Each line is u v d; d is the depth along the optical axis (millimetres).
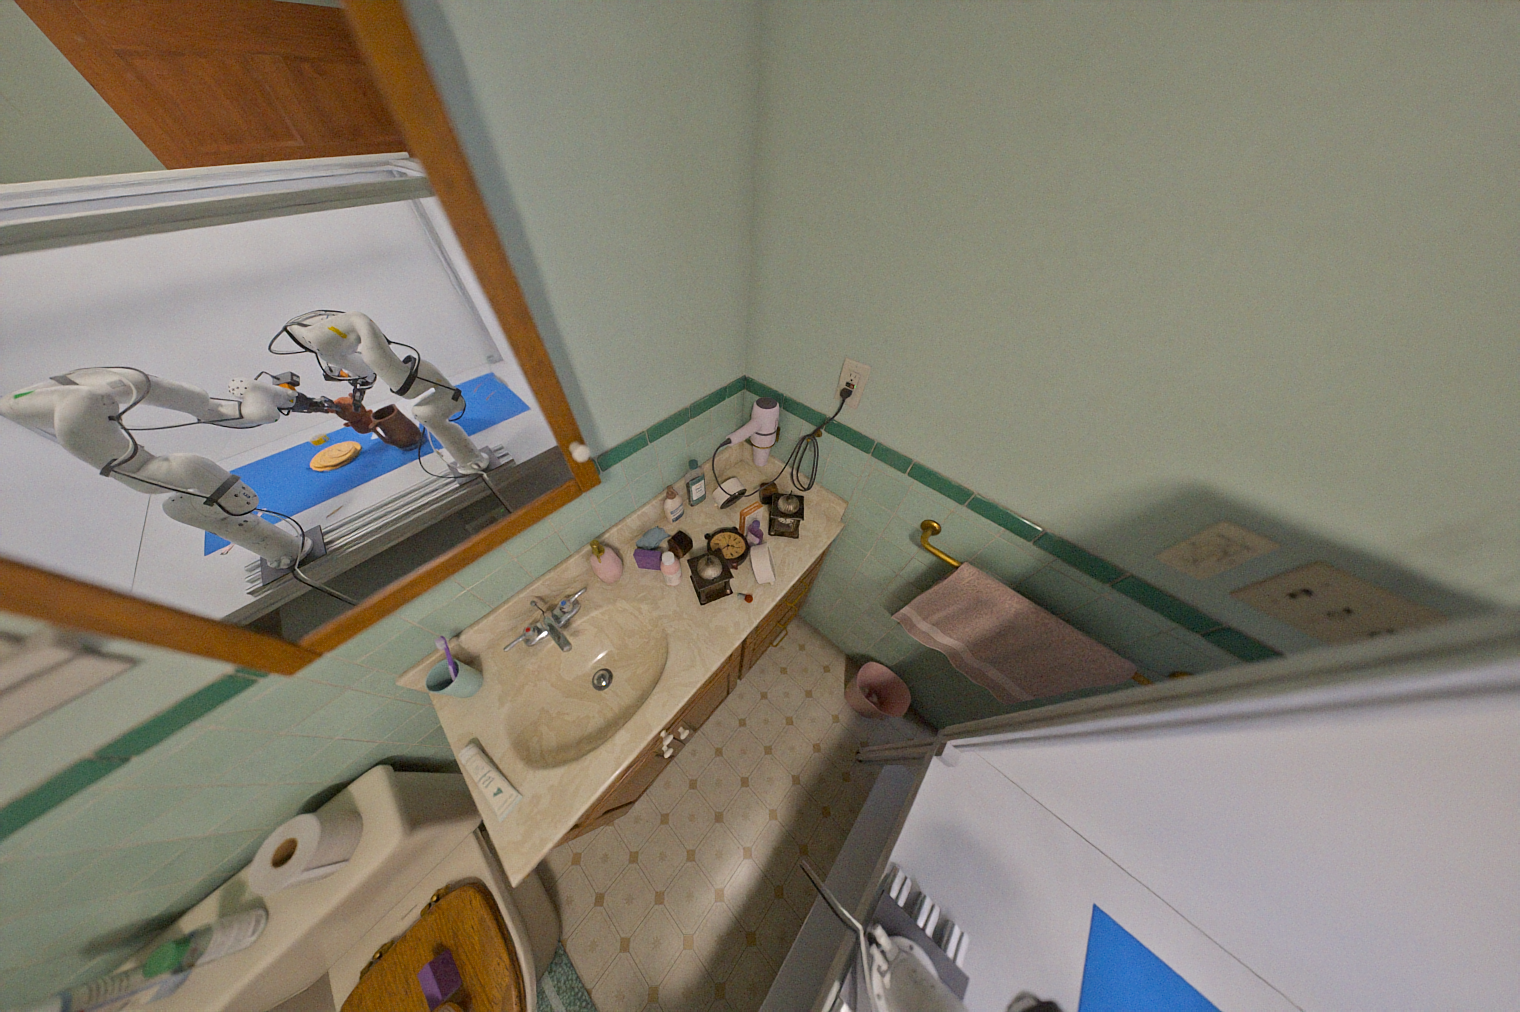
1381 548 397
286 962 615
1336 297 332
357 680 634
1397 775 300
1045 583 738
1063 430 567
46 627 332
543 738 790
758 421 954
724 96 553
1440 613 390
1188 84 323
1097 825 655
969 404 650
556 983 983
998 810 741
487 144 391
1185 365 432
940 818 733
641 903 1106
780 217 692
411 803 764
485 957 755
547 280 520
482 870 879
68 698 364
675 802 1281
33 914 442
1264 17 280
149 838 504
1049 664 745
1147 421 488
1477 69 238
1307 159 303
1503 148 246
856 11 450
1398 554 391
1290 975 531
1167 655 640
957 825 725
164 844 525
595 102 440
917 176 510
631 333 681
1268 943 525
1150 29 320
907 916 615
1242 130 317
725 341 898
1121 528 586
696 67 500
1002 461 667
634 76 454
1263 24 282
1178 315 413
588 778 679
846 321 726
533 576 840
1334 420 373
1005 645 795
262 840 659
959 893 658
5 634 316
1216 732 360
